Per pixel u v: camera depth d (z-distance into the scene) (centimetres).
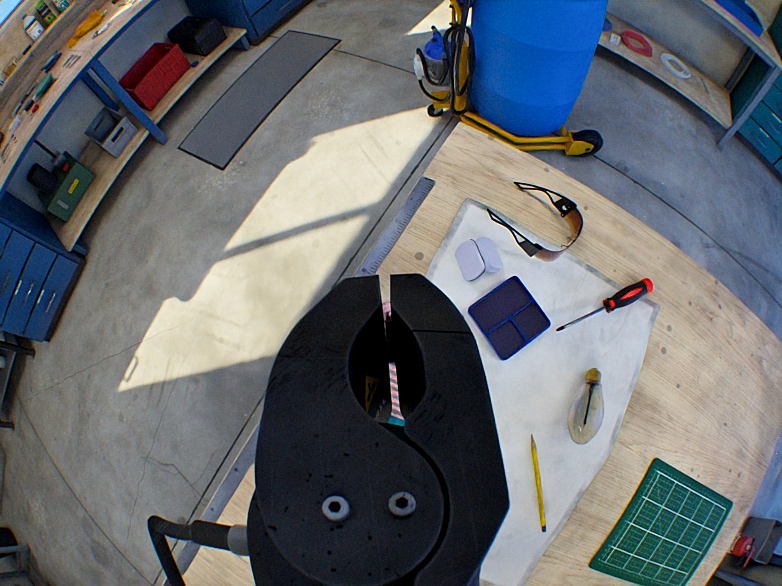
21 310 140.1
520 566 47.4
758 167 149.3
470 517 7.5
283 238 167.6
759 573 68.2
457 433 9.3
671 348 53.6
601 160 161.1
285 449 9.2
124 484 144.8
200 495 140.9
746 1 73.8
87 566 131.0
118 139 172.3
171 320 164.1
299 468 8.8
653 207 151.9
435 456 8.8
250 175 179.5
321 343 12.2
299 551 7.1
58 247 156.9
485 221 63.1
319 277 160.8
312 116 185.1
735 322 52.3
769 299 129.5
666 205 151.3
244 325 159.1
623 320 56.0
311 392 10.6
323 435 9.5
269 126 187.1
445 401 10.0
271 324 157.7
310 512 7.9
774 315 126.7
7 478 150.8
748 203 144.9
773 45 74.1
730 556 94.4
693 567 39.7
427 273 62.0
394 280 15.5
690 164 155.4
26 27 85.3
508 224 58.6
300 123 184.8
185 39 179.9
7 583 88.8
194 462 145.3
